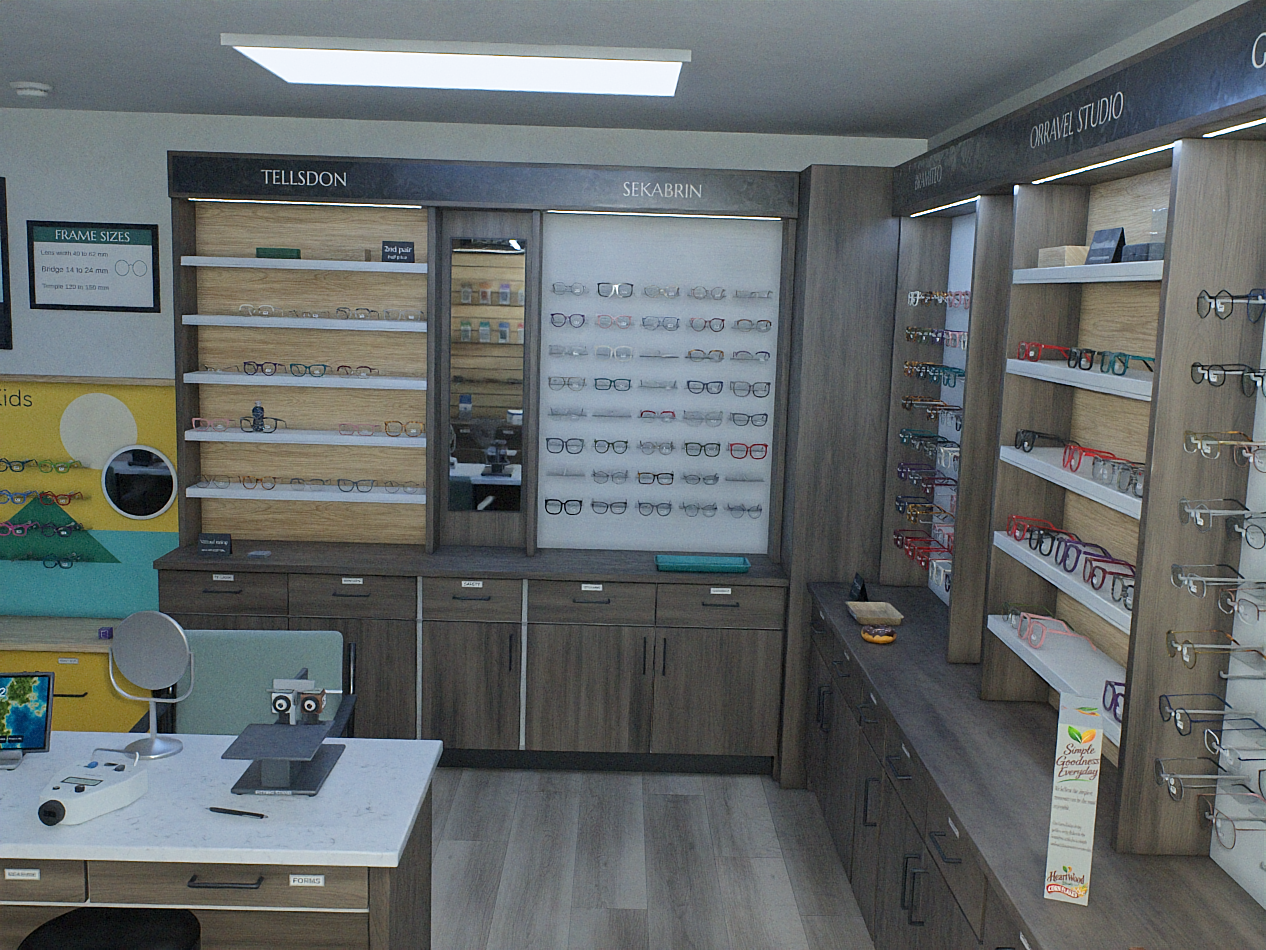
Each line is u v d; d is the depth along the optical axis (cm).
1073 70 325.0
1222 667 229.8
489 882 384.9
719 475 496.2
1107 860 231.9
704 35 302.4
